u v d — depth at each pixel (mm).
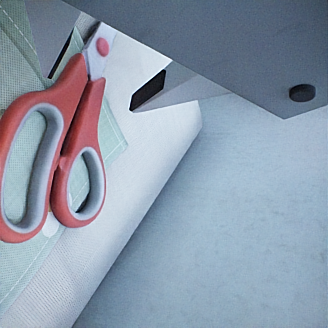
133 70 224
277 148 304
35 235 139
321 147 287
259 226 227
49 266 163
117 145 207
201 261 214
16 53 139
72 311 183
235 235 226
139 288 209
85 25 178
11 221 140
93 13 58
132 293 207
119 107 210
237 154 314
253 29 56
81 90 161
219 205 257
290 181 259
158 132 261
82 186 179
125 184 220
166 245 235
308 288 179
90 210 174
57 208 153
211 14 54
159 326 183
